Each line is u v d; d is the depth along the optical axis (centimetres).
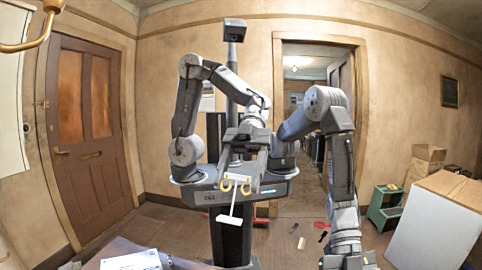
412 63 121.0
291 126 50.6
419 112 128.3
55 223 79.9
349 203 29.0
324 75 559.8
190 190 50.2
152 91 186.3
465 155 108.6
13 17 16.4
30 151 67.1
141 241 132.6
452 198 44.7
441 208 51.2
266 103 45.8
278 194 56.2
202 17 161.3
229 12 155.3
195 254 126.3
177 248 131.6
